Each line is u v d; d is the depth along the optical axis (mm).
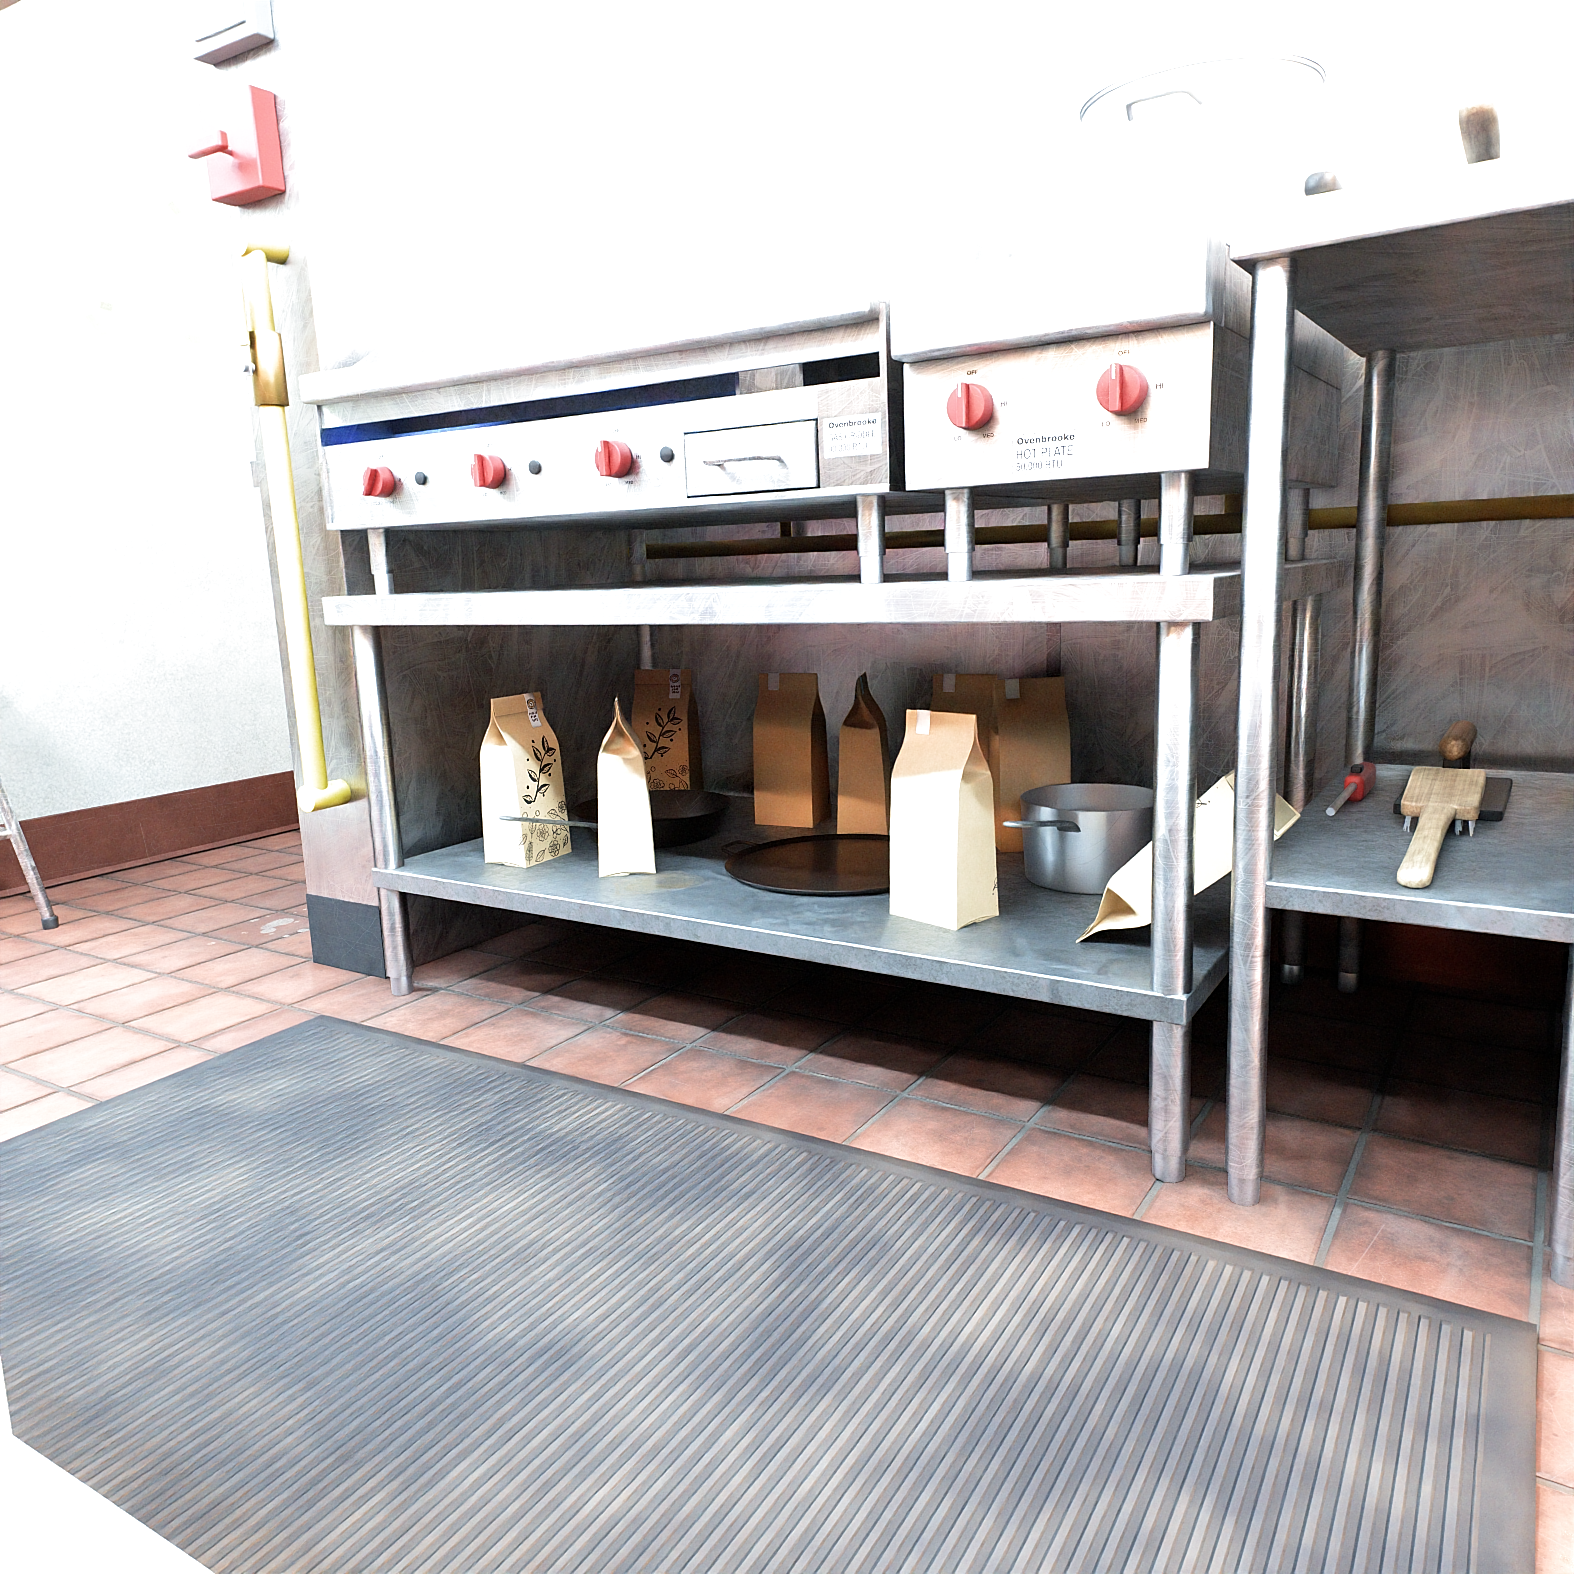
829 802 2040
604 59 2214
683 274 2222
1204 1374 931
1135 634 1889
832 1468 849
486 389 1536
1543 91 1510
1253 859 1112
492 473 1530
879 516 1312
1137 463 1118
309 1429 911
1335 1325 984
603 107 2219
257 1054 1624
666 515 1644
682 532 2325
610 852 1711
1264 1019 1142
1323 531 1722
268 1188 1268
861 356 1383
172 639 2818
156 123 2722
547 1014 1749
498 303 2037
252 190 1721
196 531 2850
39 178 2530
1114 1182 1229
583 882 1692
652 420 1406
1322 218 979
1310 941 1827
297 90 1707
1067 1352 961
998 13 1842
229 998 1872
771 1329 1002
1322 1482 824
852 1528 798
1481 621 1638
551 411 1645
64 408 2594
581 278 2198
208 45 1723
